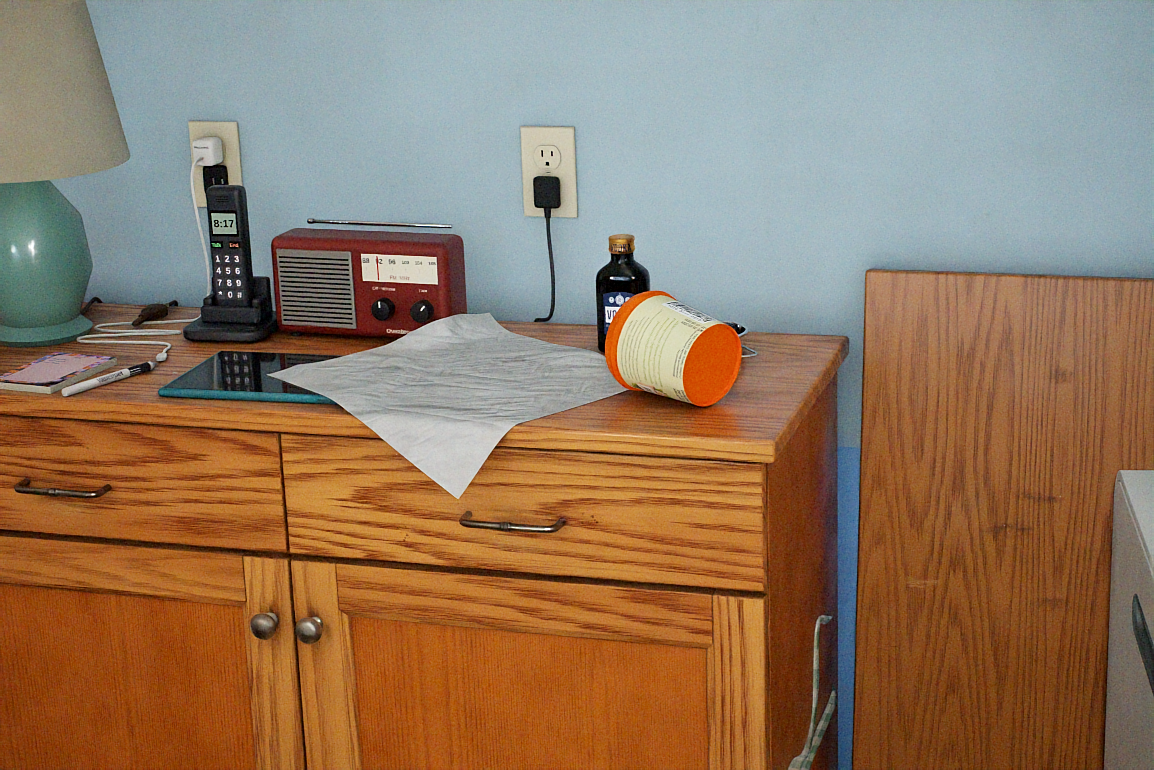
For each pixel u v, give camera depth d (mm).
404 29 2622
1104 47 2370
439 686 2389
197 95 2736
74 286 2639
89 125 2552
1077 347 2439
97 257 2851
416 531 2330
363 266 2568
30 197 2606
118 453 2422
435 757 2417
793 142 2511
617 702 2324
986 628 2519
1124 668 1935
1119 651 1973
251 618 2430
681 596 2253
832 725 2653
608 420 2246
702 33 2507
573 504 2261
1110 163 2404
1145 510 1870
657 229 2594
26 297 2612
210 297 2658
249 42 2692
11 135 2499
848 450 2599
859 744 2588
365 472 2329
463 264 2582
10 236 2589
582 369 2431
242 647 2456
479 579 2323
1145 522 1841
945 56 2427
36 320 2634
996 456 2486
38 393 2431
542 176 2606
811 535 2453
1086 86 2388
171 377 2475
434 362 2487
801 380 2363
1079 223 2434
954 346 2483
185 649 2482
